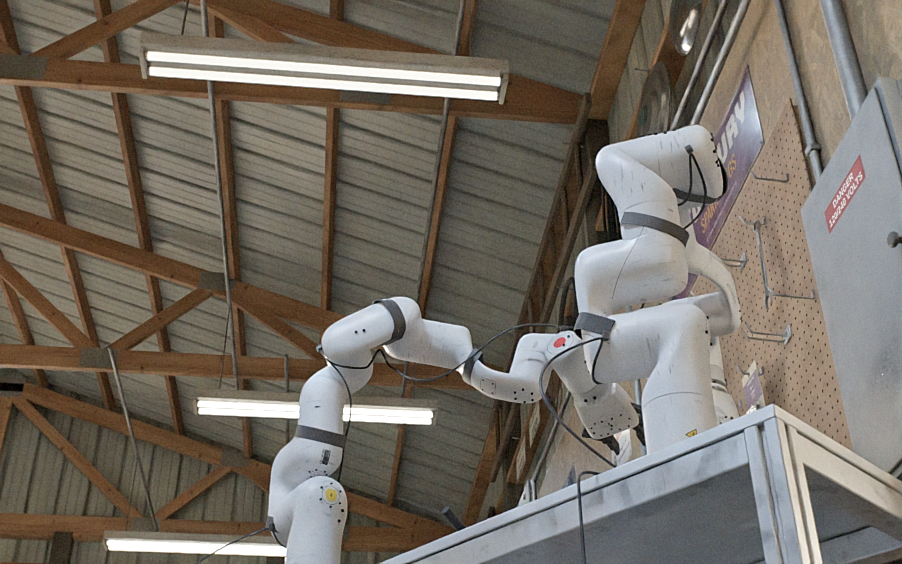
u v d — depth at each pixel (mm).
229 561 8963
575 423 4656
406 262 6690
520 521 1417
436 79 3927
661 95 3681
